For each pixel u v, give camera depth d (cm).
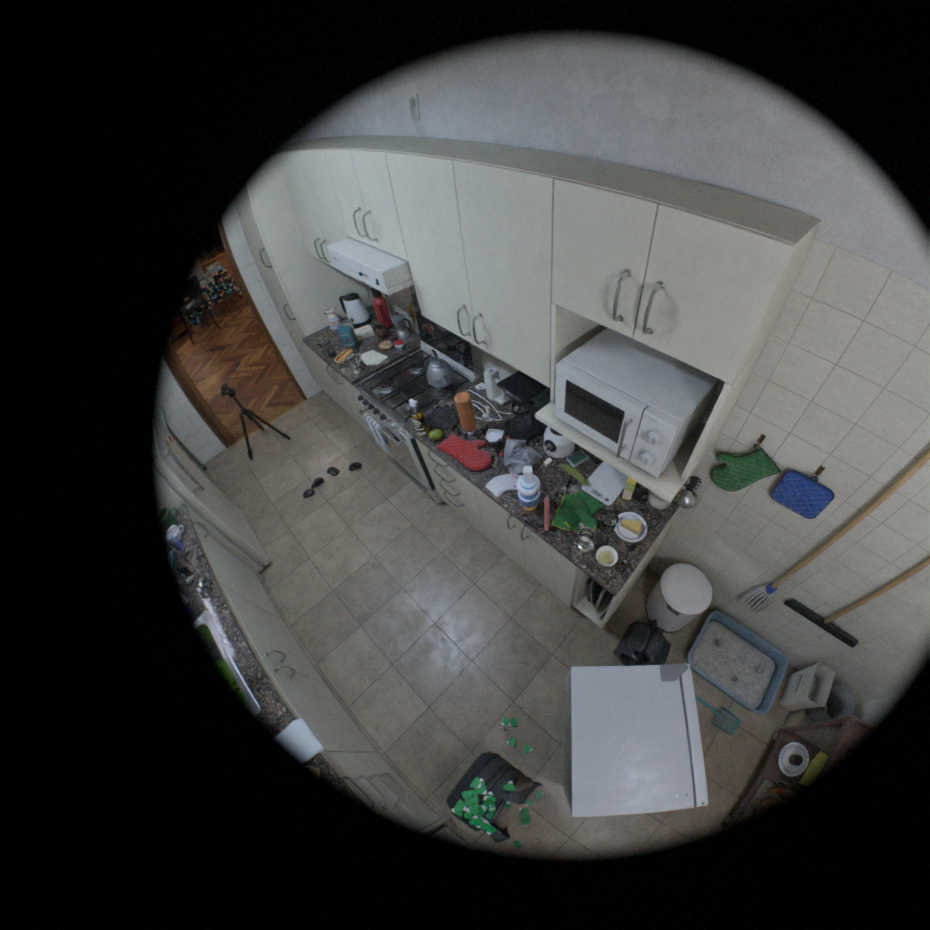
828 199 77.1
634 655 191.8
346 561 233.2
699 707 188.2
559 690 192.4
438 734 173.7
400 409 209.5
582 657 204.6
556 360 128.3
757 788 150.2
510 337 135.6
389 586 224.8
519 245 106.0
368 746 150.1
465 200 108.2
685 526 191.1
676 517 191.5
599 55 85.4
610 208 81.7
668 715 118.2
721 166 88.0
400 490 273.0
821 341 98.5
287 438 296.9
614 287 94.4
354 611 212.4
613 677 126.2
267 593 213.2
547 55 93.0
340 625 206.0
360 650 197.9
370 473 281.7
